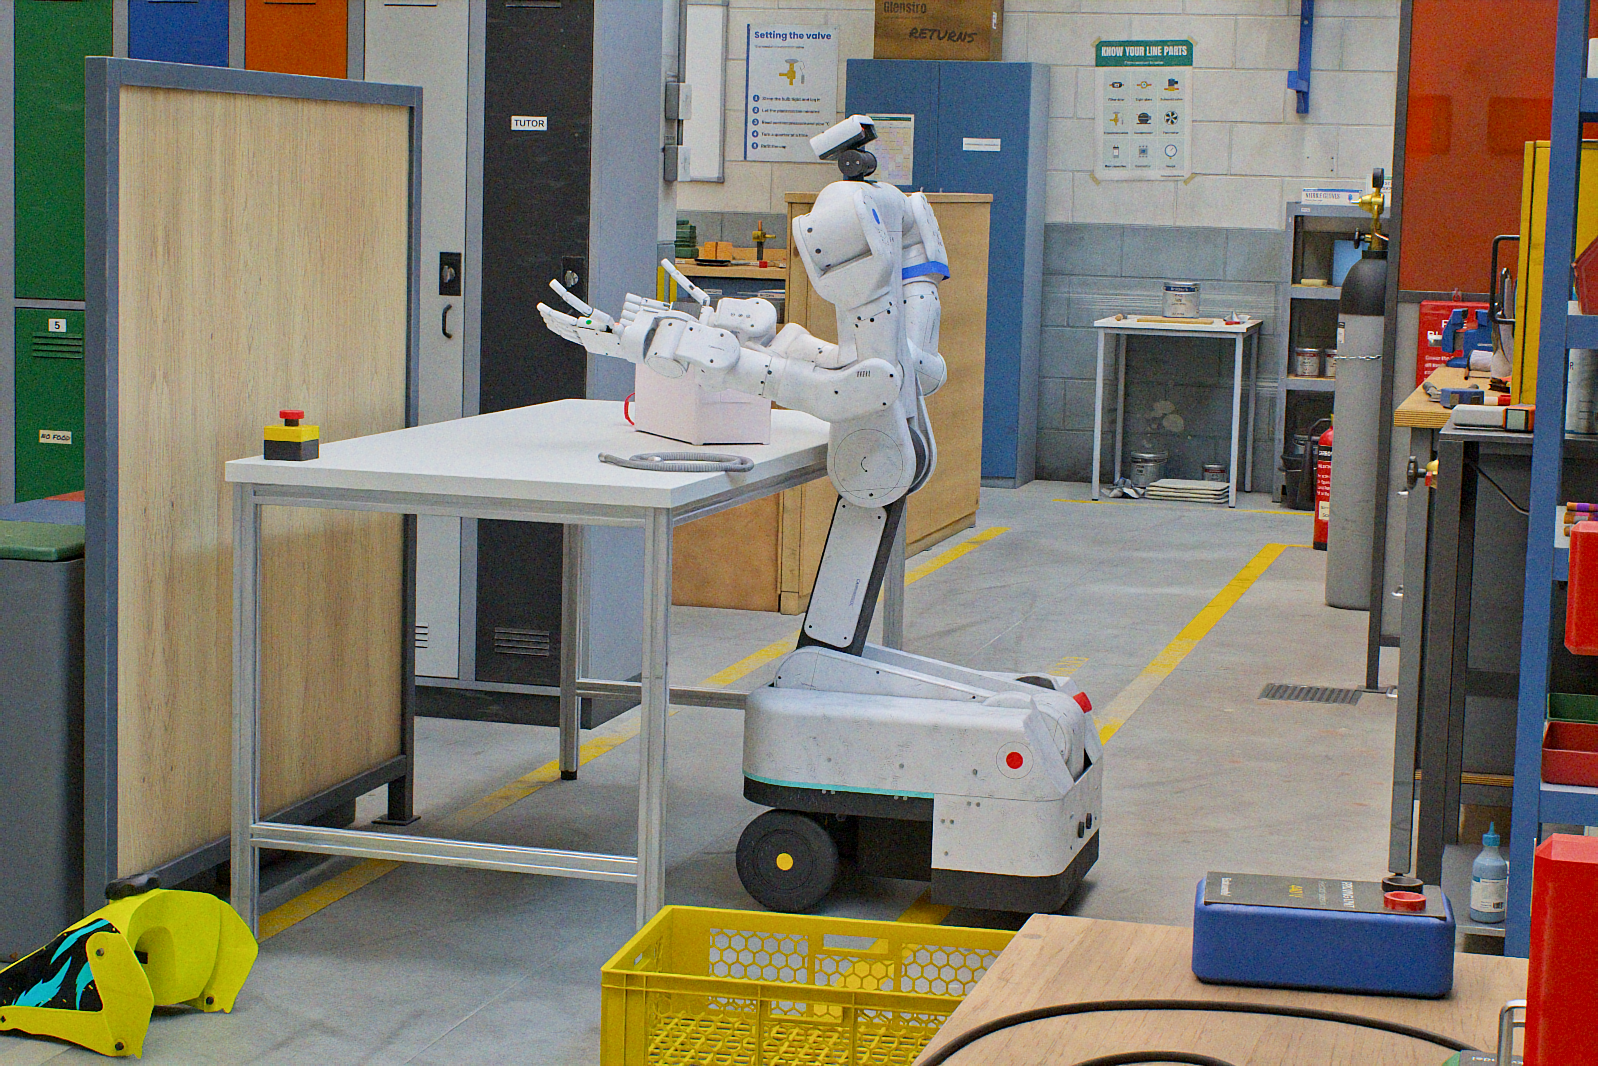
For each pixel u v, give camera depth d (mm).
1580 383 4741
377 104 5613
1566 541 4196
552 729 6967
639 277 7129
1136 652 8367
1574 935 720
